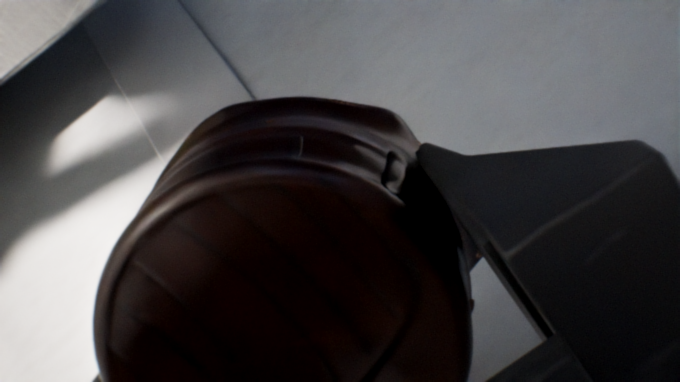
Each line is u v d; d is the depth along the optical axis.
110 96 0.366
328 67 0.321
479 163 0.155
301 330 0.167
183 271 0.165
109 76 0.375
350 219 0.161
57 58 0.399
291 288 0.165
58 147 0.361
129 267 0.165
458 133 0.278
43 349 0.301
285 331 0.167
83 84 0.379
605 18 0.280
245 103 0.194
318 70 0.322
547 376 0.102
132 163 0.336
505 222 0.124
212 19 0.367
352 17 0.331
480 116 0.279
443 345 0.167
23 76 0.402
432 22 0.312
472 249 0.199
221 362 0.169
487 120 0.277
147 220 0.163
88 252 0.319
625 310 0.117
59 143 0.362
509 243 0.117
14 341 0.309
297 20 0.344
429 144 0.187
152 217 0.163
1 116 0.391
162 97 0.348
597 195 0.115
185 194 0.161
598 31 0.278
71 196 0.340
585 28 0.281
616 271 0.116
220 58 0.347
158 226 0.163
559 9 0.290
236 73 0.341
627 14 0.277
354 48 0.321
